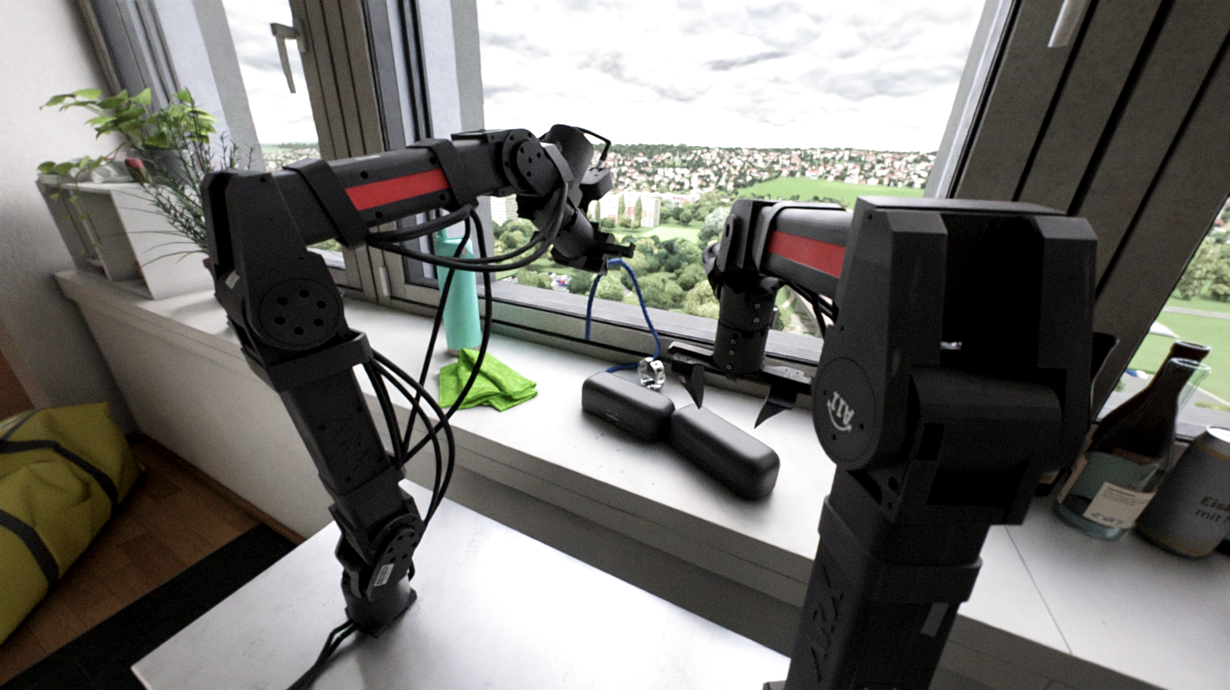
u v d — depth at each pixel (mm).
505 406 697
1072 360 163
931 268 162
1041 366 163
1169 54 428
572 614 459
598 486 552
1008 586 422
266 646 417
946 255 178
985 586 421
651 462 584
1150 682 342
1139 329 510
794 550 455
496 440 618
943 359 175
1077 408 164
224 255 305
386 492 397
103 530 1239
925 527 181
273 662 404
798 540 468
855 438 180
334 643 411
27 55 1252
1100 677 357
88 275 1334
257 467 1171
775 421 692
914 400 165
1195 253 473
